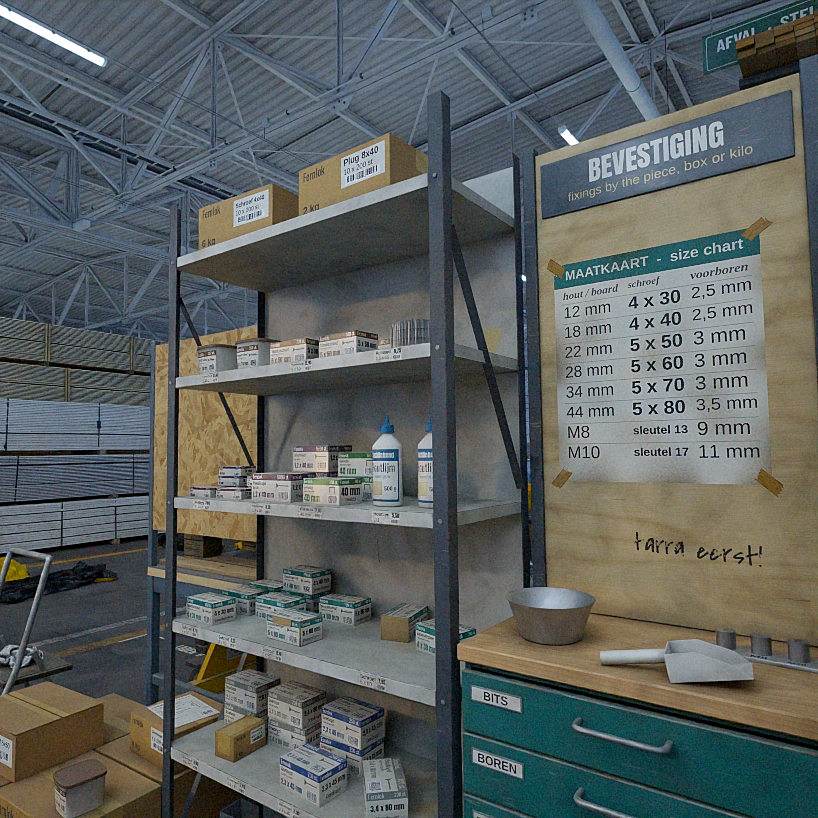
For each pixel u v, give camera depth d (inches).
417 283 65.75
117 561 287.42
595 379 53.06
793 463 44.13
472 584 60.02
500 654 42.53
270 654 56.63
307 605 67.58
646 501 50.07
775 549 44.54
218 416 95.44
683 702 35.44
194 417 99.17
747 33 201.68
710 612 46.88
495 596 58.47
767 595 44.71
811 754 31.85
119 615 191.11
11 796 66.77
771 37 190.10
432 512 47.30
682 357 48.93
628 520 50.85
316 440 73.67
